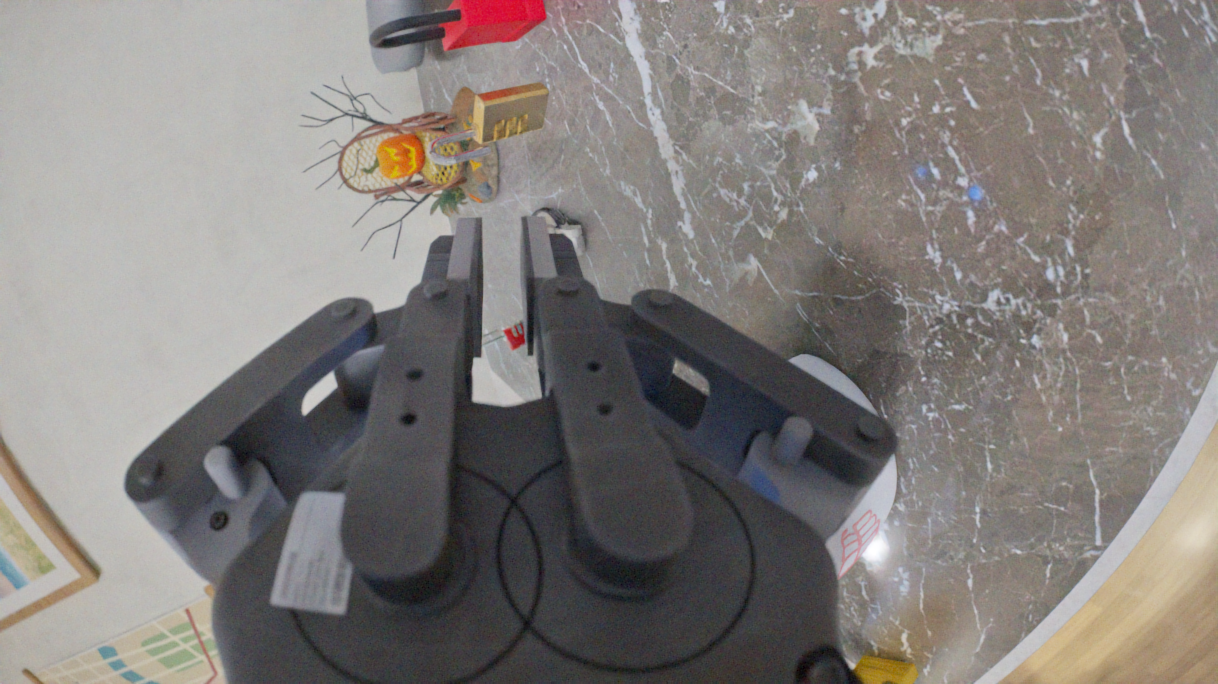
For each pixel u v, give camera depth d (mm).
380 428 57
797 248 175
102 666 292
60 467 271
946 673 175
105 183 267
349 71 401
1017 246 107
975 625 154
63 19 163
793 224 172
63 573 255
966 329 130
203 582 424
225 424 57
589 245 293
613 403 67
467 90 335
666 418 100
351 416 88
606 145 240
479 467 62
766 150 167
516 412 72
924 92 112
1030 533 125
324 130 408
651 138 212
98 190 263
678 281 240
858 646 229
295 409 70
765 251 188
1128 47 57
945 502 156
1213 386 60
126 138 269
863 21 115
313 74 379
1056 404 109
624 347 78
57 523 264
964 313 129
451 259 107
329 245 452
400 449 55
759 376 83
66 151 223
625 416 65
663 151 210
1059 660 705
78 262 264
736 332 94
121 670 318
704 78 174
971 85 99
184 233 343
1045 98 83
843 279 163
